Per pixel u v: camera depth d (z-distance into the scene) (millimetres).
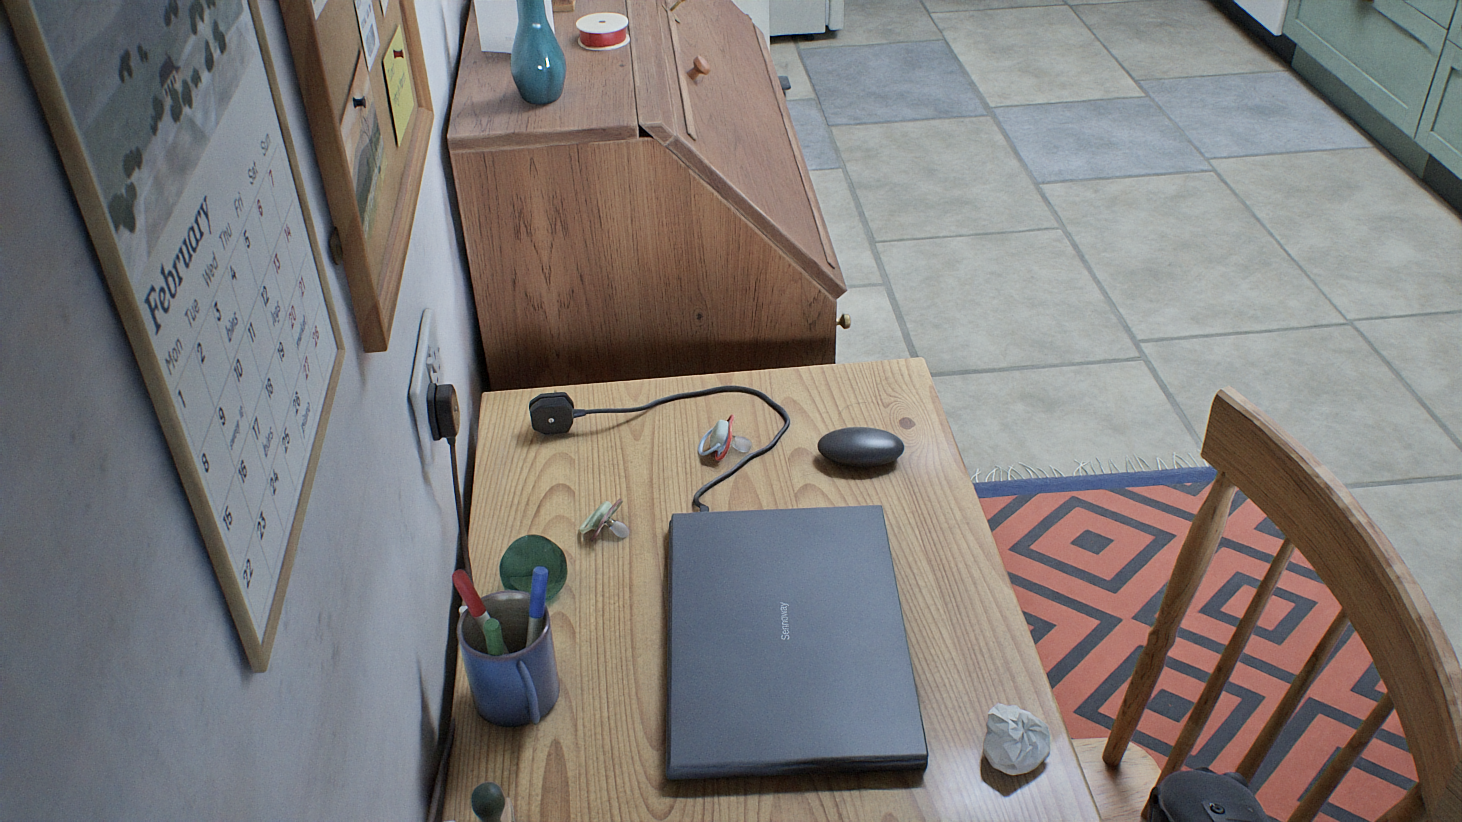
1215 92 3999
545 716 1169
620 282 1618
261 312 732
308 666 789
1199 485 2514
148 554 559
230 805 633
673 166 1530
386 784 968
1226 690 2106
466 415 1549
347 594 900
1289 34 4013
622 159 1518
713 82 1820
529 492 1420
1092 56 4254
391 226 1124
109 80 542
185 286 613
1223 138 3741
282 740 725
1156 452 2607
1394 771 1971
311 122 887
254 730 679
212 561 625
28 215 474
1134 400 2748
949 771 1109
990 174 3602
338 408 920
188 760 584
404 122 1221
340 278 958
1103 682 2127
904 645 1194
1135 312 3021
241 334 692
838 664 1178
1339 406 2712
